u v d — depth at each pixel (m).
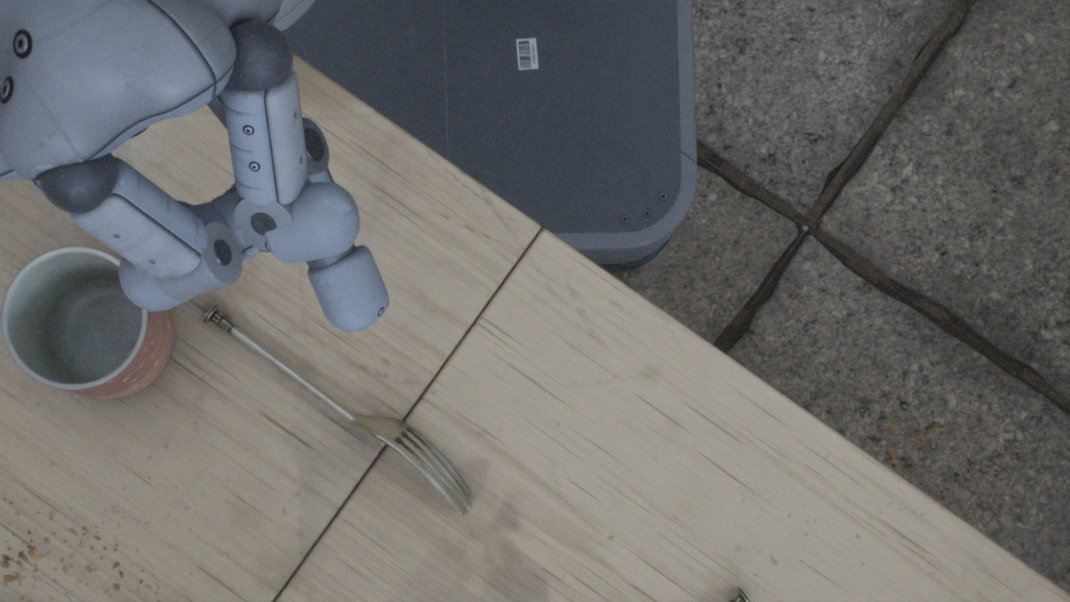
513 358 0.939
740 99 1.864
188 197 0.943
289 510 0.925
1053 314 1.850
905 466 1.825
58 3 0.504
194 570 0.920
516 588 0.925
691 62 1.610
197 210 0.579
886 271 1.849
